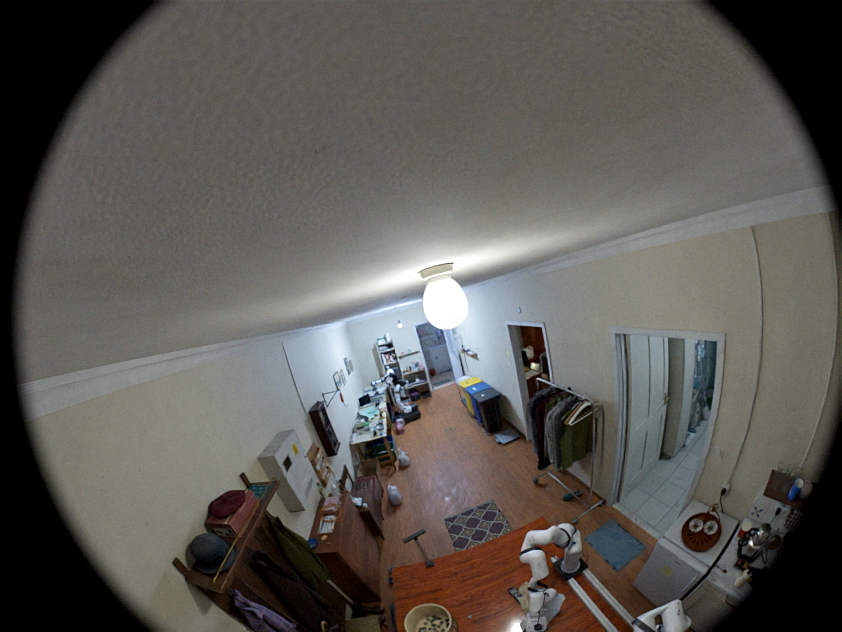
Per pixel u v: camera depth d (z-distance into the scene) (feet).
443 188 0.792
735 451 1.766
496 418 13.791
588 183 0.927
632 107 0.343
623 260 4.549
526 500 7.867
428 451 13.746
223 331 2.560
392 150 0.501
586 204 1.300
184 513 1.625
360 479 9.938
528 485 8.695
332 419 10.880
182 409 2.630
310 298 2.423
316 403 8.789
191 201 0.348
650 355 5.596
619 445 5.550
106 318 0.477
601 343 5.907
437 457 12.893
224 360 4.366
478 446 12.967
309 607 2.213
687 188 0.975
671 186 0.961
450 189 0.813
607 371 5.823
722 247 2.082
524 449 11.361
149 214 0.280
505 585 2.953
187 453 2.349
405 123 0.412
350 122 0.363
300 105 0.273
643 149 0.561
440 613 2.505
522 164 0.696
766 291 1.325
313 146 0.394
